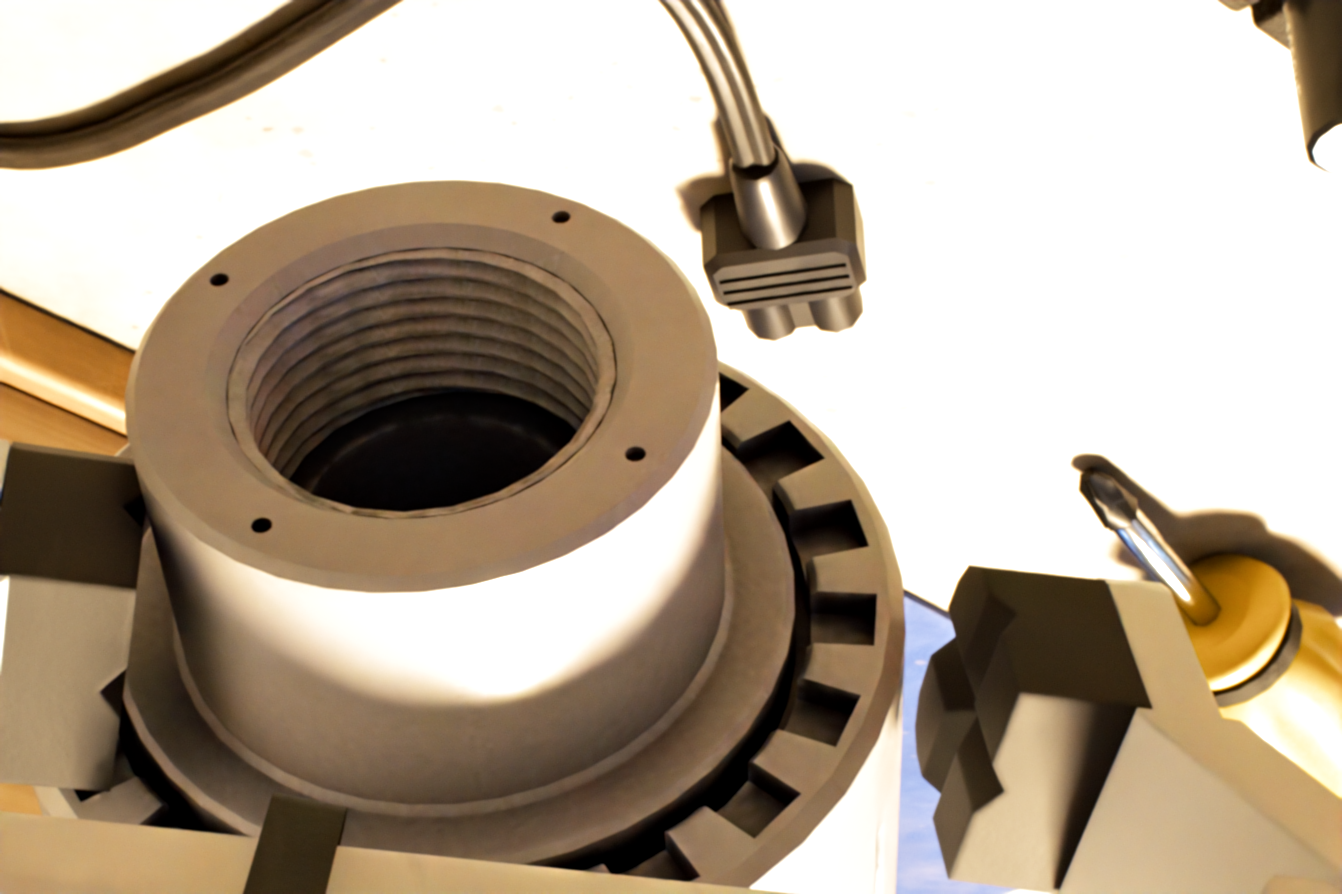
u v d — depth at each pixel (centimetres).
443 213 19.1
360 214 19.2
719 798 18.9
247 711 18.4
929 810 59.4
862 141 37.2
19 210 38.6
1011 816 18.9
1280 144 37.2
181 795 18.9
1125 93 36.2
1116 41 35.2
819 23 34.8
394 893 14.2
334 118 36.6
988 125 36.8
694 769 18.5
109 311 41.1
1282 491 46.4
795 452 21.0
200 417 17.9
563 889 14.5
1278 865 17.5
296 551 17.0
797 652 20.0
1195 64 35.6
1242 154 37.4
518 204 19.1
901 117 36.7
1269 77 35.9
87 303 40.9
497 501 17.3
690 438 17.5
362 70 35.7
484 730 17.8
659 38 35.1
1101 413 44.0
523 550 16.9
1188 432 44.5
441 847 18.2
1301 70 31.1
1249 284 40.5
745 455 20.9
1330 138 30.6
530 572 16.9
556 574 17.0
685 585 18.2
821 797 18.4
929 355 42.3
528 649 17.4
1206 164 37.7
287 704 18.0
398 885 14.2
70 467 18.2
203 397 18.0
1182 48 35.3
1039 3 34.5
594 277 18.6
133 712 19.3
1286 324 41.5
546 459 19.7
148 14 34.6
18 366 40.3
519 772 18.2
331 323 19.3
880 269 40.1
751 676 19.0
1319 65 30.8
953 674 19.9
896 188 38.2
